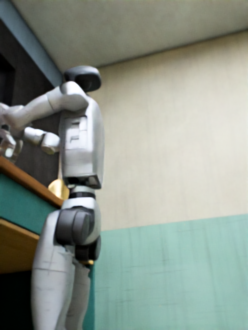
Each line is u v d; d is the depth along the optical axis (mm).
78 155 1082
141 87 3083
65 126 1131
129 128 2935
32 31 2933
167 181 2630
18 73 2589
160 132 2830
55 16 2808
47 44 3064
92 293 1680
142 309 2296
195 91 2901
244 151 2556
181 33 3017
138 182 2696
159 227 2494
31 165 2541
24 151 2480
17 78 2562
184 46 3137
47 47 3095
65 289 854
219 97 2810
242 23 2959
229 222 2370
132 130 2918
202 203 2481
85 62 3277
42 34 2964
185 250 2375
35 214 1274
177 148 2724
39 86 2885
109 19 2853
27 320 1717
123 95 3104
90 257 1125
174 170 2652
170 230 2462
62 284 853
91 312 1644
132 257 2459
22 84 2618
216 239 2347
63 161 1089
